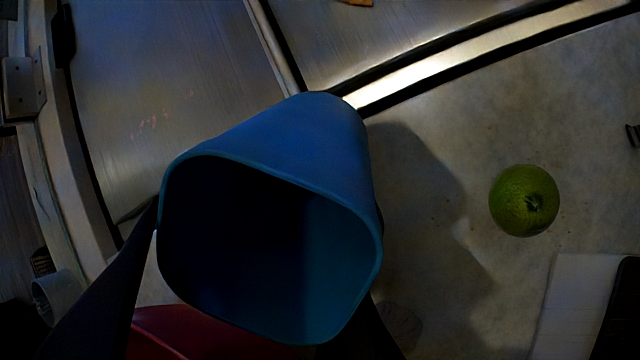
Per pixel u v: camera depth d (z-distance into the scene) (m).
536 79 0.248
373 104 0.328
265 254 0.146
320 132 0.119
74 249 0.439
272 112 0.123
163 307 0.268
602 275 0.254
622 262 0.244
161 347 0.366
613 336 0.250
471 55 0.295
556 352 0.278
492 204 0.237
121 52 0.359
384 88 0.322
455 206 0.286
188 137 0.354
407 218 0.299
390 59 0.289
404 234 0.302
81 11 0.369
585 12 0.254
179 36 0.334
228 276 0.130
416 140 0.283
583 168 0.252
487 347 0.304
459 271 0.297
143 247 0.088
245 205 0.157
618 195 0.247
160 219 0.097
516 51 0.312
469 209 0.284
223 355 0.227
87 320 0.063
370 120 0.289
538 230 0.220
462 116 0.270
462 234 0.290
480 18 0.261
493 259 0.287
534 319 0.287
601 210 0.254
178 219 0.110
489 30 0.285
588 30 0.225
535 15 0.270
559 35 0.294
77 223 0.422
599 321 0.261
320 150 0.107
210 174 0.123
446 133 0.276
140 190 0.389
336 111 0.147
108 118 0.383
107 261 0.424
